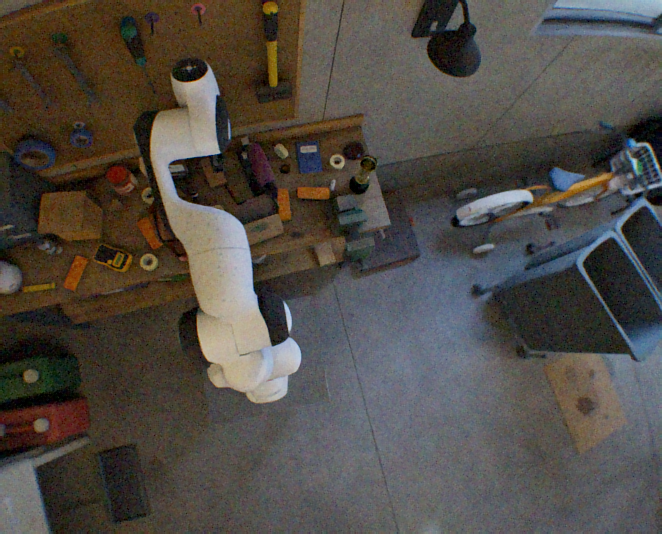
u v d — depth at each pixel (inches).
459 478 80.44
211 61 37.24
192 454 76.27
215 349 27.10
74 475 72.69
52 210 44.41
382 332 85.51
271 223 50.49
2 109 33.92
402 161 77.34
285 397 52.61
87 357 78.00
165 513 73.18
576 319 62.96
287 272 78.19
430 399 83.46
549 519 80.15
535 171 98.56
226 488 75.54
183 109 27.16
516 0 39.08
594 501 81.91
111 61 33.30
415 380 84.01
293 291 85.42
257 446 77.93
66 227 44.17
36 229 46.19
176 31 32.33
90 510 71.56
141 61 32.10
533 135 80.39
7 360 72.17
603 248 60.82
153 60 34.84
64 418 65.80
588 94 65.99
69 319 71.39
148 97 39.66
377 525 76.80
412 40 42.78
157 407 77.49
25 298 47.85
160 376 78.85
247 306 26.13
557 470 82.74
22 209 41.66
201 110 26.74
